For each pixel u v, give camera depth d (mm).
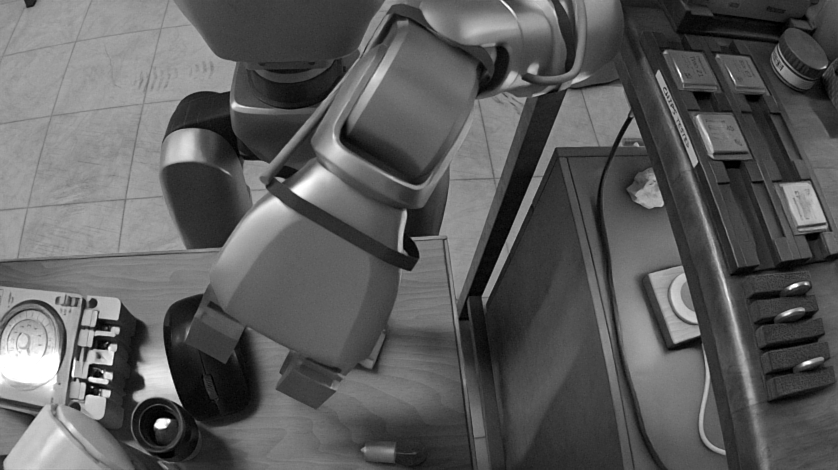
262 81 549
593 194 747
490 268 1074
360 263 272
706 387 630
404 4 280
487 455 1162
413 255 297
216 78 1562
